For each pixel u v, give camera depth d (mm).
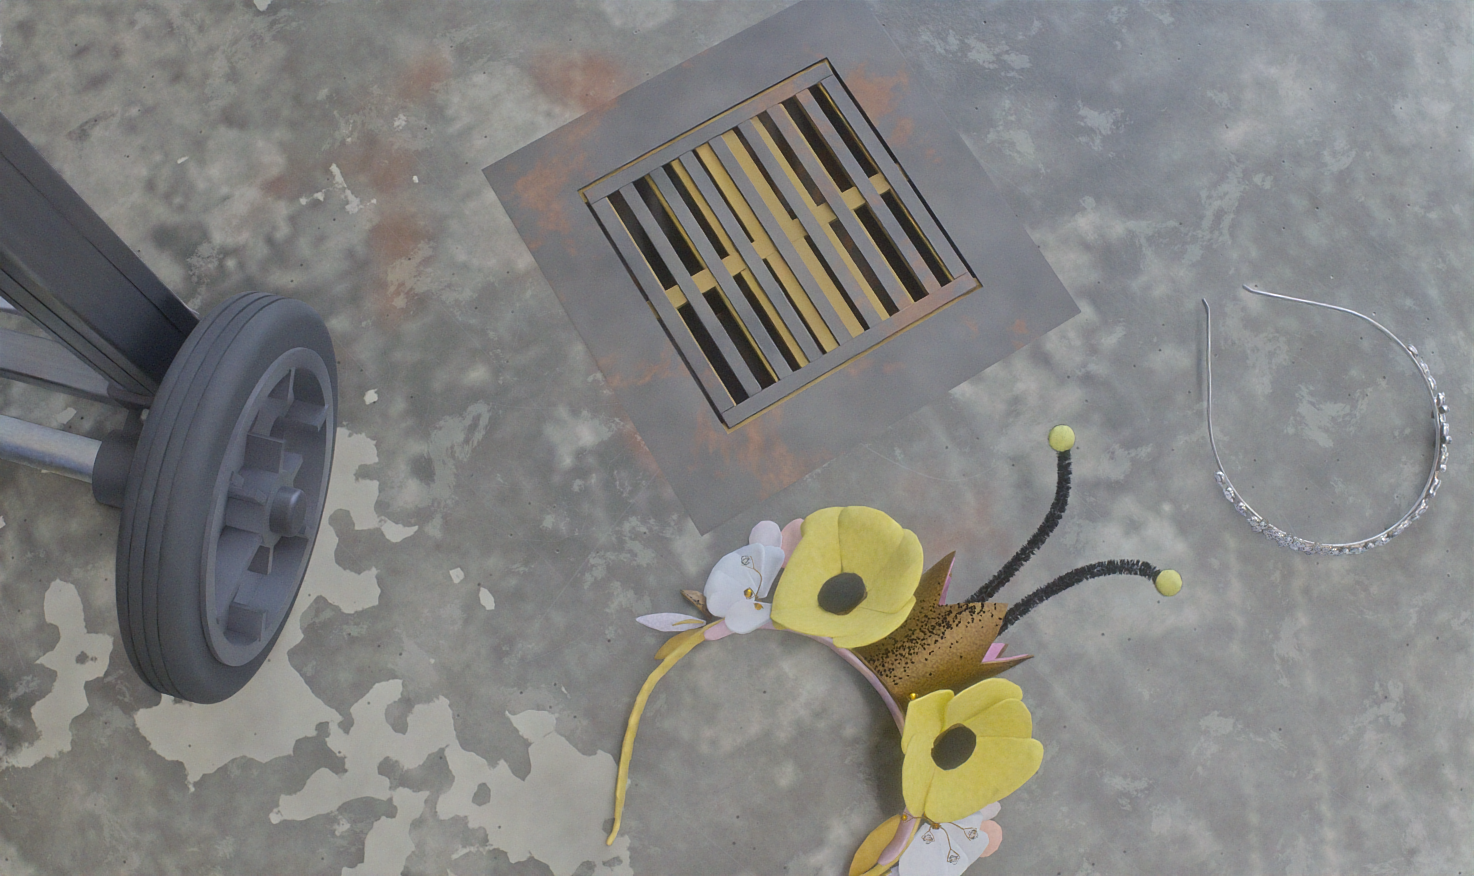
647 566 716
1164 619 716
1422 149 781
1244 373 747
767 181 839
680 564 716
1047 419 739
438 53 778
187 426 552
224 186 757
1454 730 706
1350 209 771
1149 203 768
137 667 579
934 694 642
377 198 757
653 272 752
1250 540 727
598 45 781
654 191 763
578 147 765
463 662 702
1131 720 704
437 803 686
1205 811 694
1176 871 687
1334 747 703
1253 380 746
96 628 700
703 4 788
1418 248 767
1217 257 762
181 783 684
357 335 739
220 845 677
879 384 739
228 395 563
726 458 727
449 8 784
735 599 700
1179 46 791
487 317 743
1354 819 694
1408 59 795
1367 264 764
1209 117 781
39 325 534
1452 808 696
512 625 707
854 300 749
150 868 673
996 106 779
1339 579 723
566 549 717
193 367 564
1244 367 748
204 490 557
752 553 711
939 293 751
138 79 771
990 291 751
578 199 757
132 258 537
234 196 755
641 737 696
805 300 750
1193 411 742
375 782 687
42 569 706
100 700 692
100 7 781
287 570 680
